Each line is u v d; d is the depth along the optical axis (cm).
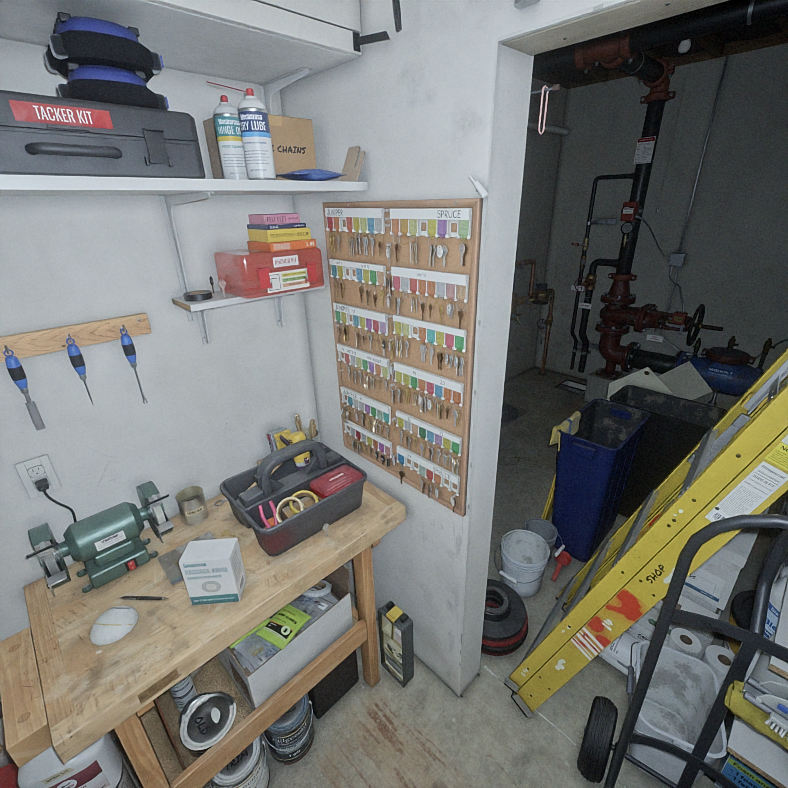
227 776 133.4
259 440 166.5
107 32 76.0
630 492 254.7
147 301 125.7
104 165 77.9
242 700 139.7
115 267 117.9
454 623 155.7
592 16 72.3
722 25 206.3
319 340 163.6
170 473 145.1
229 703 127.0
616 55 240.5
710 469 99.5
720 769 142.6
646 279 388.1
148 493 127.1
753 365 351.3
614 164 379.0
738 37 291.8
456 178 98.8
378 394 145.1
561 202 421.3
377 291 129.4
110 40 75.2
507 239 104.4
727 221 335.7
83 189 77.0
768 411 89.6
